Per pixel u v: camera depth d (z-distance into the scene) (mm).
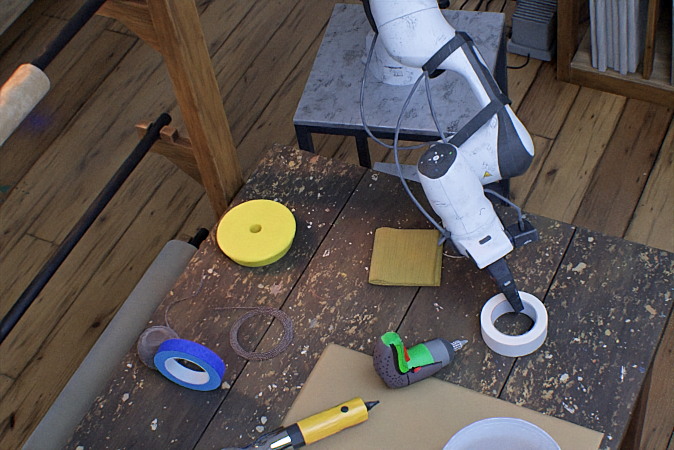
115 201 3524
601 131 3460
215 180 2247
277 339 2032
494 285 2049
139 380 2010
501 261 1915
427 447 1853
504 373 1927
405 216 2180
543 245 2093
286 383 1969
